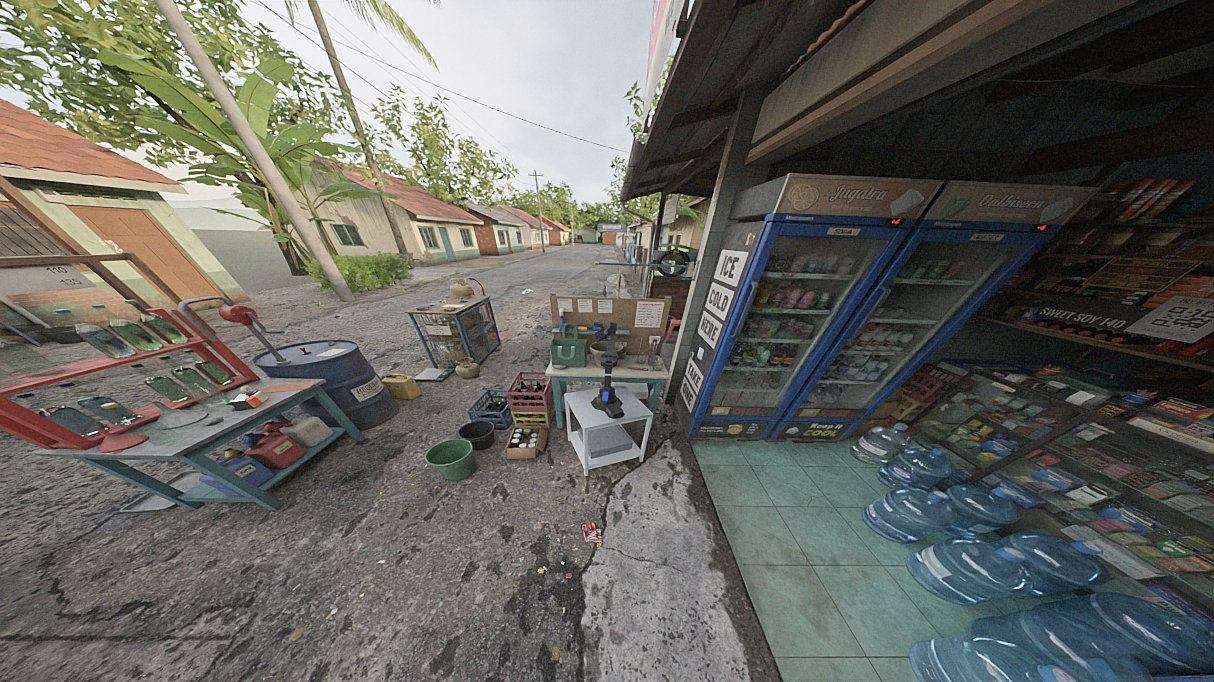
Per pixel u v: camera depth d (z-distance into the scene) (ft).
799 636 4.074
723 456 7.423
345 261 21.746
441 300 11.443
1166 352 4.263
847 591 4.627
